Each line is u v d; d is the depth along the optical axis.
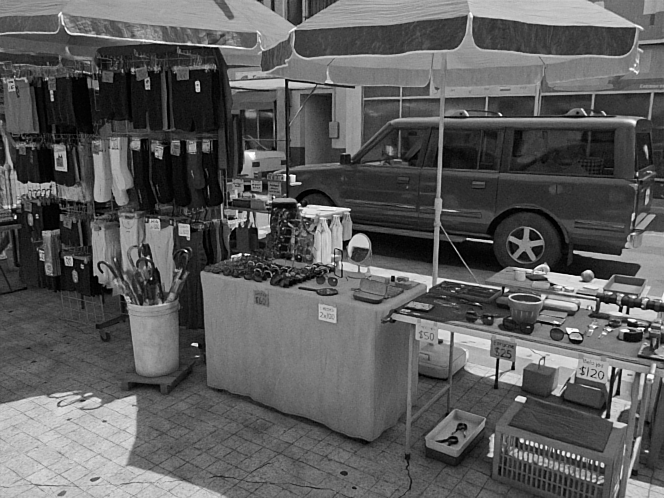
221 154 3.807
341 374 2.912
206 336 3.449
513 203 6.134
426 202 6.713
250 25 3.662
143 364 3.524
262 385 3.258
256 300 3.152
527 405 2.764
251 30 3.631
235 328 3.293
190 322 3.859
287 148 5.499
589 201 5.702
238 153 4.013
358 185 7.204
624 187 5.529
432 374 3.702
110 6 3.398
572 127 5.819
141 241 4.052
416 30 2.515
